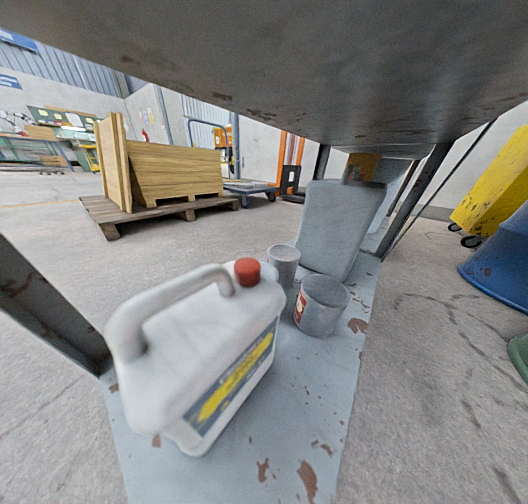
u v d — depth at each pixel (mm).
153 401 106
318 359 336
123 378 117
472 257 846
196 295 188
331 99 233
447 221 1811
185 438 155
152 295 121
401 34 115
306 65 158
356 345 368
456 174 1640
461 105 225
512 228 687
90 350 291
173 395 110
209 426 186
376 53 136
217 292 194
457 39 117
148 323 153
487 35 112
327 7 99
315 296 336
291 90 213
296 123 379
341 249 509
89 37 139
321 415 261
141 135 6214
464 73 155
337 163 2290
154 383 113
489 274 732
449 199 1738
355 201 427
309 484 204
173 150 1209
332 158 2306
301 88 206
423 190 560
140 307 113
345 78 176
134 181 1167
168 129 4760
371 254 796
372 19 105
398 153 855
